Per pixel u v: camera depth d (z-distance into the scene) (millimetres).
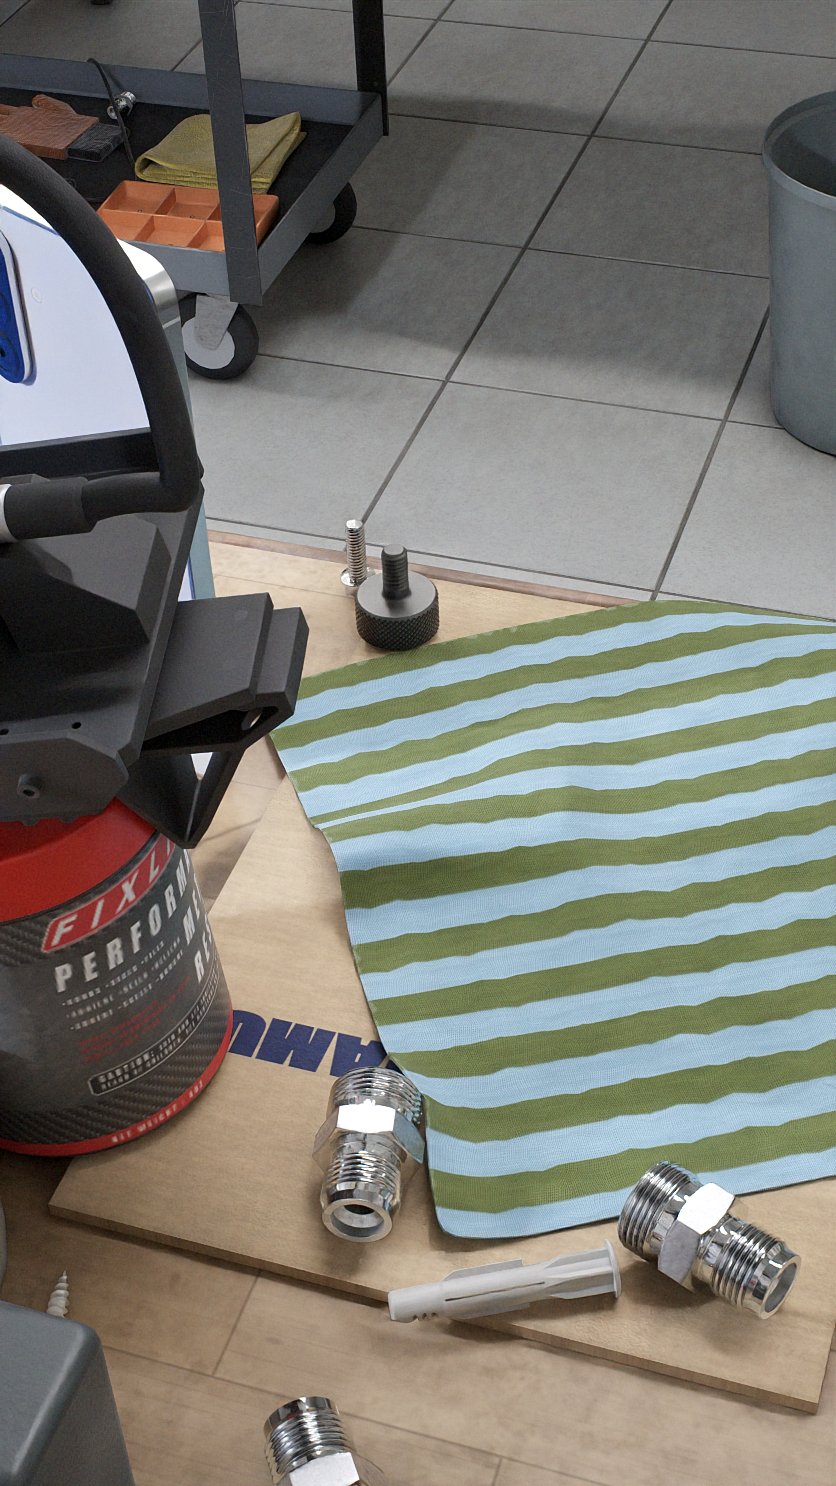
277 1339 470
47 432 569
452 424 2209
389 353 2319
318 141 2414
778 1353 457
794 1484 439
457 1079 514
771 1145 498
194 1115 512
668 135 2690
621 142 2680
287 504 2111
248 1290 480
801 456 2141
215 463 2171
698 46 2889
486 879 562
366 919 553
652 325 2343
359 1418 454
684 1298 469
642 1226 463
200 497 452
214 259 2151
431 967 544
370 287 2429
